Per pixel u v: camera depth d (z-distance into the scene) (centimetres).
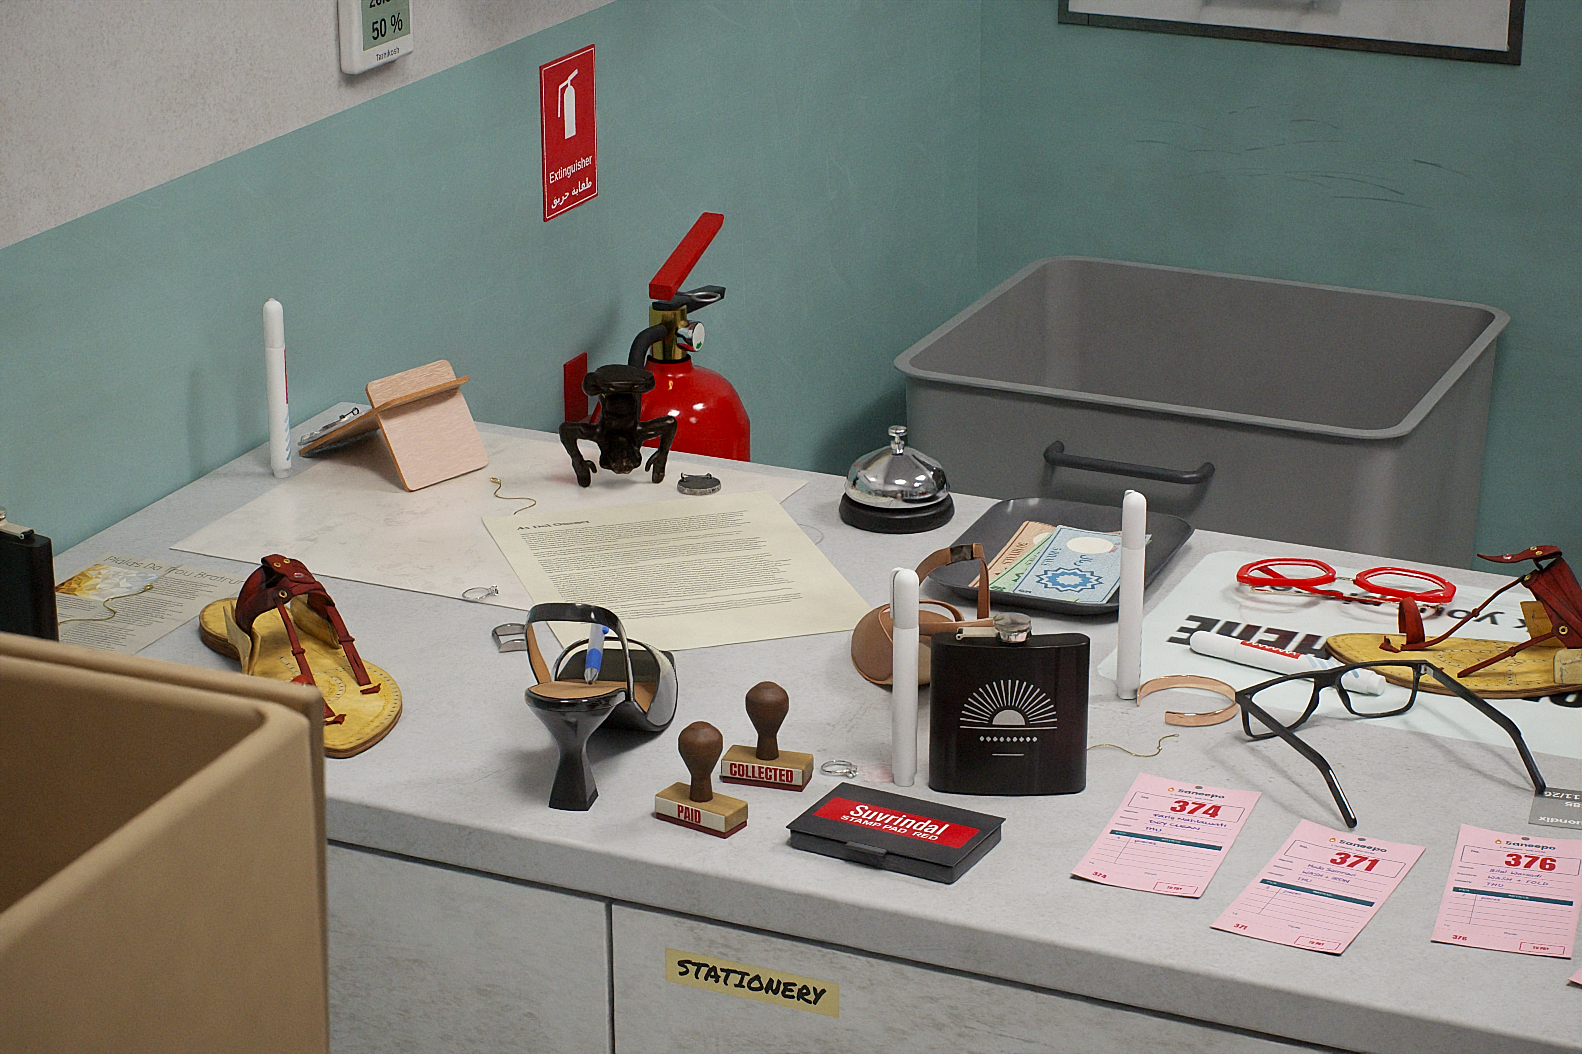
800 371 361.1
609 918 200.5
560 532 246.6
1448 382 351.6
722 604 233.8
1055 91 393.2
